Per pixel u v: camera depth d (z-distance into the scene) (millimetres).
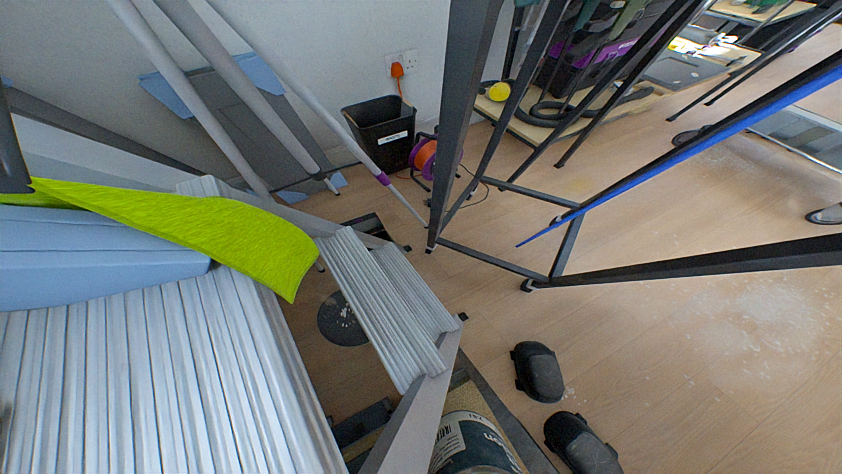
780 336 715
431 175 985
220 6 223
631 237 906
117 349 131
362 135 800
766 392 644
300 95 321
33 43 446
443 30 770
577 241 902
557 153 1163
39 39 445
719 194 1006
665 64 1020
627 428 611
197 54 561
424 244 911
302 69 691
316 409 127
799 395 639
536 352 664
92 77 520
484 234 928
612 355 699
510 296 798
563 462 580
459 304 788
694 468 569
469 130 1273
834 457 574
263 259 175
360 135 807
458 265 861
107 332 136
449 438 343
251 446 108
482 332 740
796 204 969
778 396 639
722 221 935
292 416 114
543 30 374
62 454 108
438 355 315
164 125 665
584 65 784
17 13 411
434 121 1147
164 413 115
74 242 103
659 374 671
